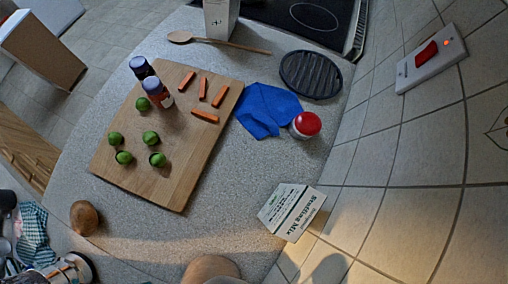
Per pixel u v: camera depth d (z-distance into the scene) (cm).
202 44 49.6
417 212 14.5
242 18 53.6
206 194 41.2
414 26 24.8
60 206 37.3
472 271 5.6
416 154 18.4
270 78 48.4
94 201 38.6
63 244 34.9
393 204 18.6
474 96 11.5
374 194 22.9
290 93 46.5
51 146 104.8
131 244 37.2
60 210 37.0
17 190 36.3
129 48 150.0
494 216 6.2
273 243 39.6
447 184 12.4
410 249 12.7
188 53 48.7
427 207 13.6
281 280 30.7
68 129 130.1
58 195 37.8
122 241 37.1
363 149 31.3
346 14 58.3
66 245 35.0
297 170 43.6
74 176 39.4
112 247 36.5
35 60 86.2
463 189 10.4
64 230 35.9
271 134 44.0
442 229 10.6
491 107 9.1
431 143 16.5
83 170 40.0
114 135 37.6
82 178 39.6
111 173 38.5
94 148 41.4
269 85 46.5
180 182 39.2
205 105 43.2
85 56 146.3
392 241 15.5
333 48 52.7
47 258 32.2
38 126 128.1
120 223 38.1
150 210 39.5
